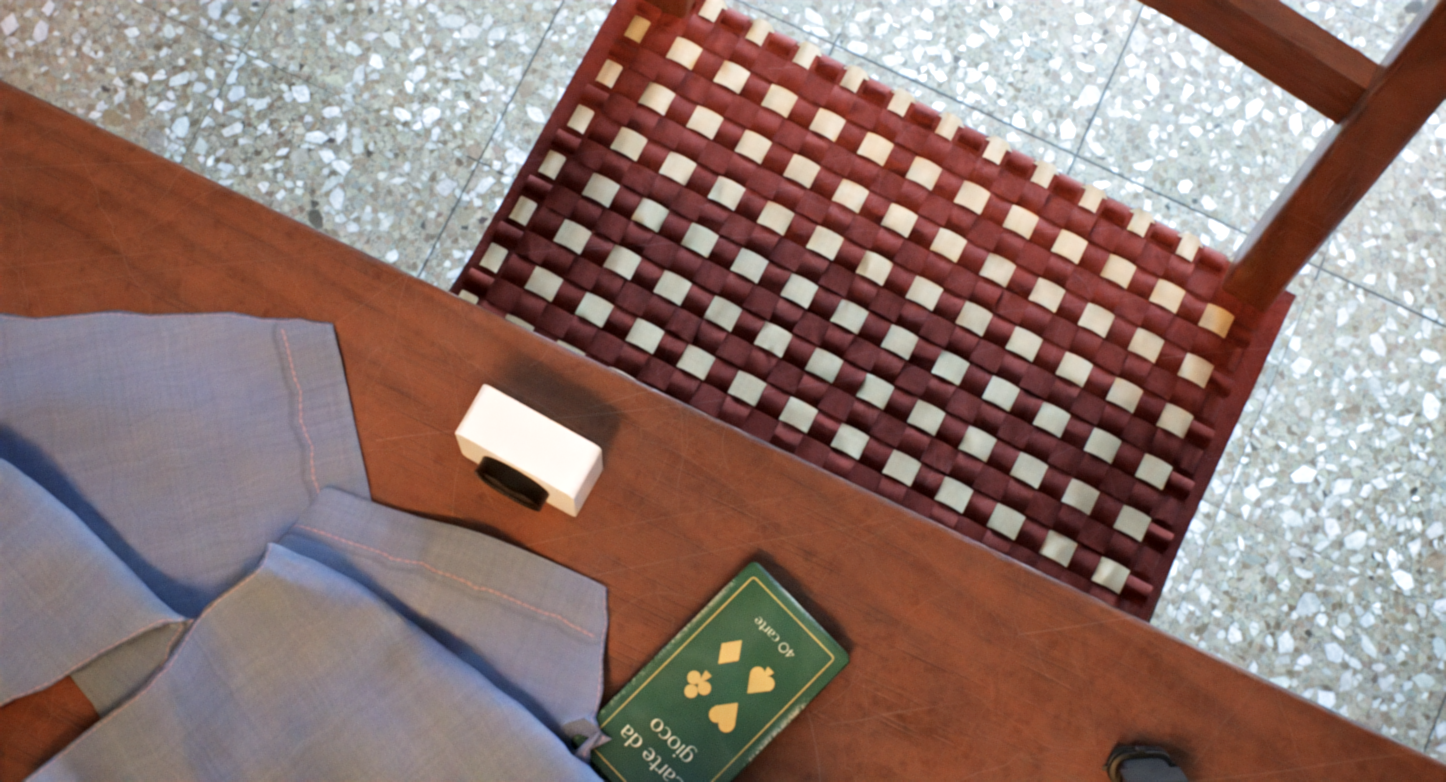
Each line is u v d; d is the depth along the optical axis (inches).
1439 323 67.65
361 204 67.46
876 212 48.82
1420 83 38.81
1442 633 65.43
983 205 49.01
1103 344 48.34
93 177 35.74
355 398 35.03
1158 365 48.28
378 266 35.54
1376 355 67.35
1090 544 47.24
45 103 36.04
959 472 47.54
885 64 69.03
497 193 67.67
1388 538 66.04
